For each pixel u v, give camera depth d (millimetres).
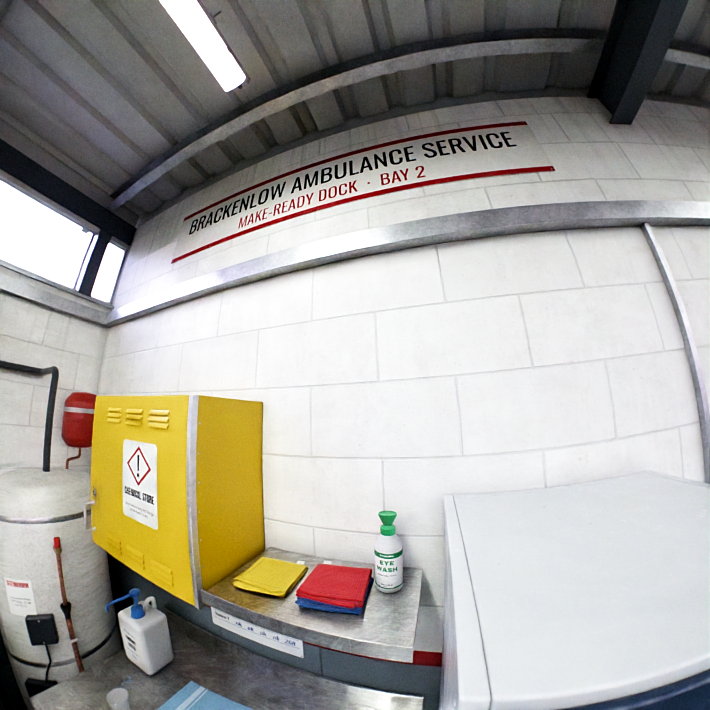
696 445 429
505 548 317
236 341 963
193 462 549
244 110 1040
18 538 467
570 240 678
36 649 338
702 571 123
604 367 576
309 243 906
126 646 510
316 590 474
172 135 1115
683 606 101
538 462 580
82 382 1170
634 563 190
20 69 438
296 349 872
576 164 721
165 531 521
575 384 594
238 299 1013
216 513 580
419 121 985
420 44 771
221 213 1213
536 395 622
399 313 794
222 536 579
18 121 661
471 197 816
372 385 766
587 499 417
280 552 694
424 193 875
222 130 1026
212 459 608
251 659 619
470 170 839
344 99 1067
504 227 713
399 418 720
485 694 104
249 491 720
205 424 606
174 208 1432
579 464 543
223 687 506
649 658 77
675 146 590
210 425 621
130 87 789
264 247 1043
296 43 764
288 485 766
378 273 849
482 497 564
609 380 564
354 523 681
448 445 663
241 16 626
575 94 818
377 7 648
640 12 321
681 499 277
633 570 180
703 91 529
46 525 558
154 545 523
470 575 270
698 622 78
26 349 875
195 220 1284
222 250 1131
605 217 609
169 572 486
